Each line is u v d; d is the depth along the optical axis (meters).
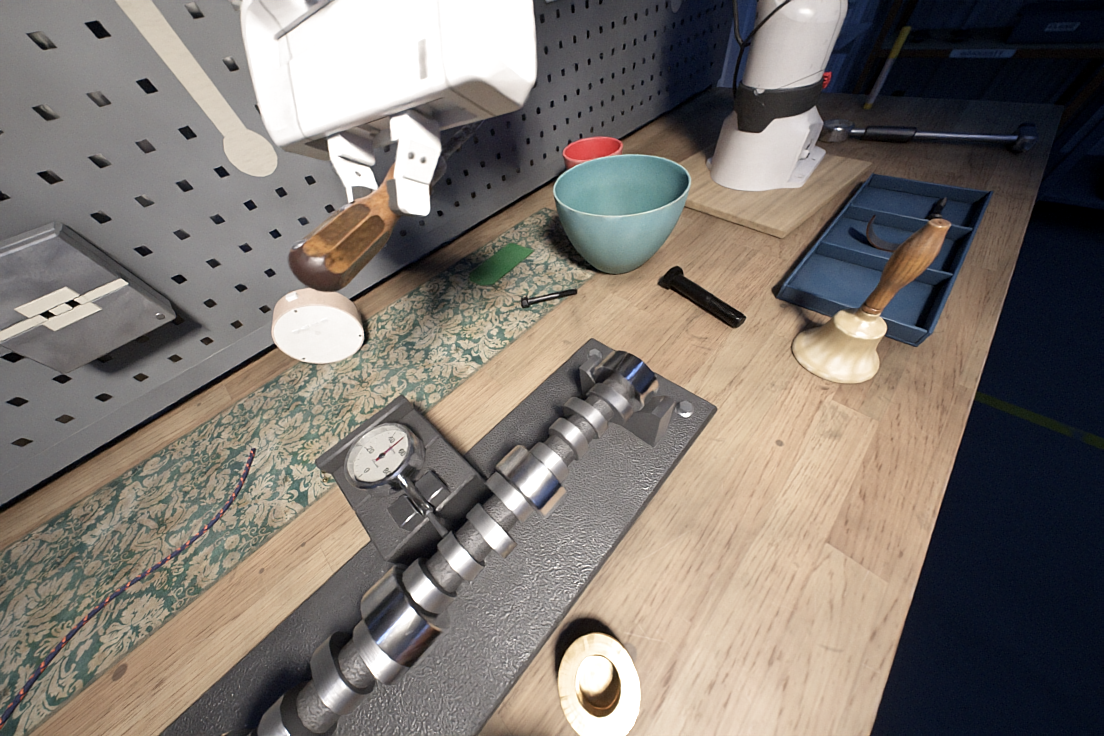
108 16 0.282
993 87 1.834
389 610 0.189
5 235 0.297
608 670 0.235
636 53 0.717
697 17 0.798
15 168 0.286
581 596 0.268
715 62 0.940
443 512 0.269
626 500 0.293
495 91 0.146
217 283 0.414
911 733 0.764
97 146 0.309
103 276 0.316
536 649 0.240
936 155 0.608
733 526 0.284
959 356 0.354
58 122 0.289
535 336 0.457
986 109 0.693
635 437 0.329
